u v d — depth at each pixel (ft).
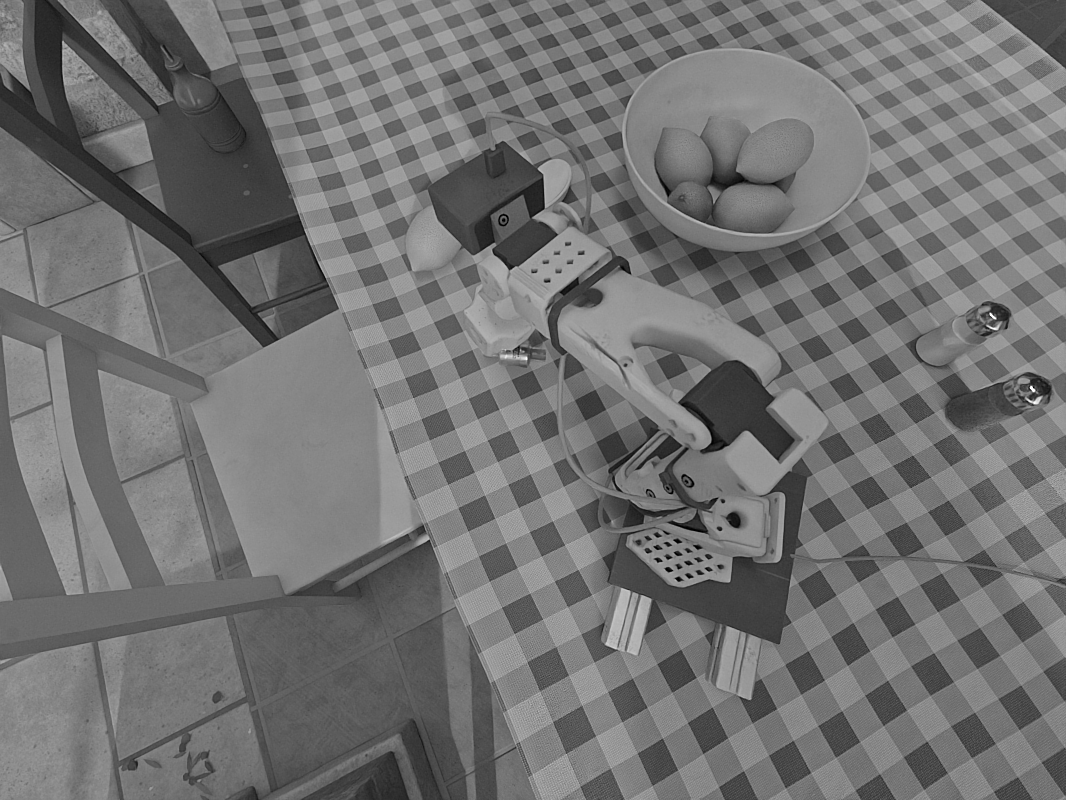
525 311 0.902
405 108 2.178
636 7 2.370
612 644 1.371
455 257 1.917
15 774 3.467
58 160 2.382
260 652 3.701
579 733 1.382
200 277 3.345
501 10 2.377
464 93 2.202
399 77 2.241
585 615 1.488
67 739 3.532
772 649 1.450
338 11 2.393
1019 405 1.438
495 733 3.504
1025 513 1.566
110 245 4.937
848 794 1.332
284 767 3.458
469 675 3.627
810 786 1.339
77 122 4.745
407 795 3.044
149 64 4.640
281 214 3.192
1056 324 1.783
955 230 1.922
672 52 2.266
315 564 2.475
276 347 2.877
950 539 1.544
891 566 1.520
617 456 1.647
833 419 1.678
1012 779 1.337
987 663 1.429
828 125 1.796
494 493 1.612
